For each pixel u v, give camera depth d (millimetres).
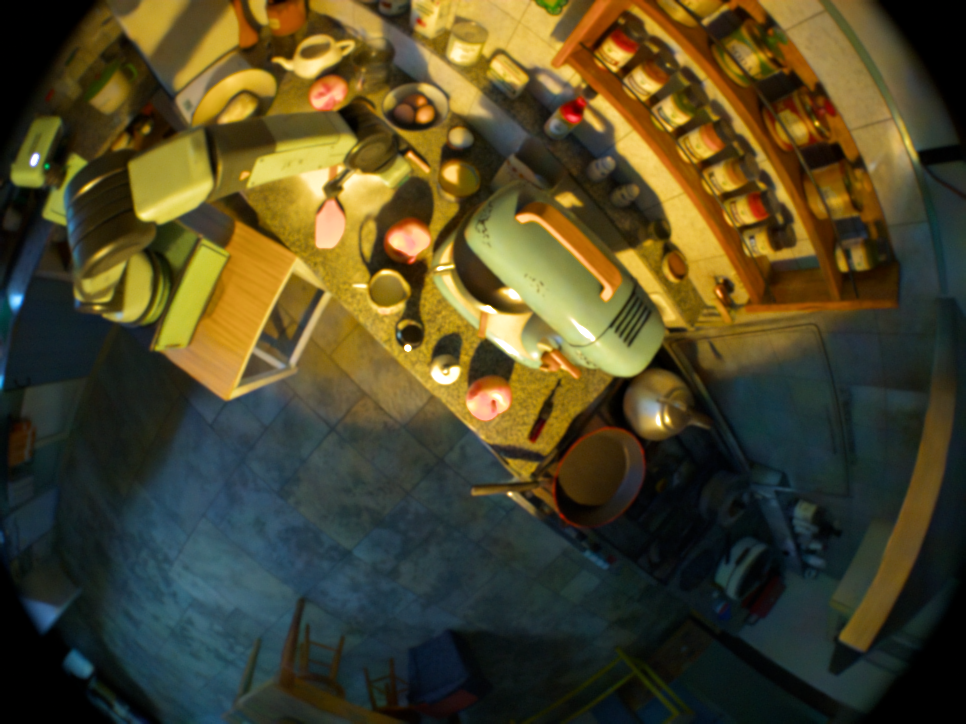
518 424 825
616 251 779
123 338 1222
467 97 674
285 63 580
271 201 662
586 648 2020
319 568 1552
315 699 892
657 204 653
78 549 989
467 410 794
